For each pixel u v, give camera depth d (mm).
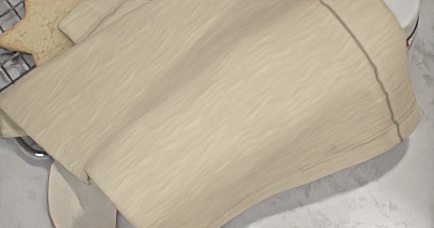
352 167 747
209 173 636
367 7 641
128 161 630
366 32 640
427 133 749
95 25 748
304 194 744
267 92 632
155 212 631
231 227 742
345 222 739
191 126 633
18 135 741
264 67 636
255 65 637
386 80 653
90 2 752
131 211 628
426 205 738
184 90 643
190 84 644
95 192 745
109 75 733
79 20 748
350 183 744
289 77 634
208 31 729
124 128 640
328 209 741
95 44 732
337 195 743
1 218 751
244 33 649
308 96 635
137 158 630
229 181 649
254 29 648
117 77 733
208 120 633
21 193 754
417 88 757
